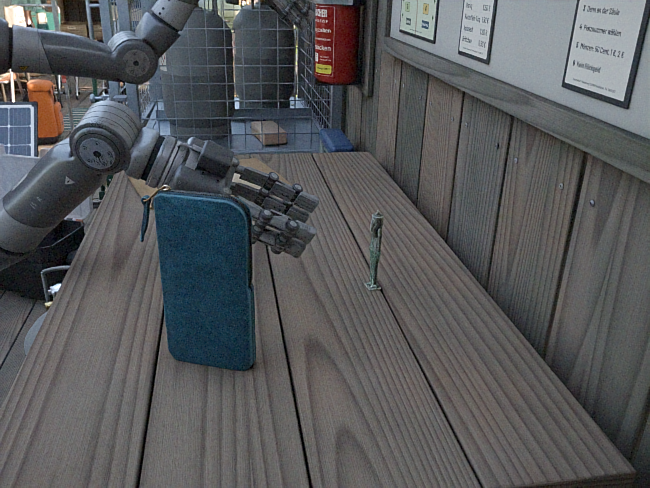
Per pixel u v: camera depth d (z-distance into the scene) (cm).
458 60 90.7
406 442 54.2
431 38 100.9
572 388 67.3
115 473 50.1
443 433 55.3
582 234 64.0
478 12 82.3
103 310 73.7
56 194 70.2
